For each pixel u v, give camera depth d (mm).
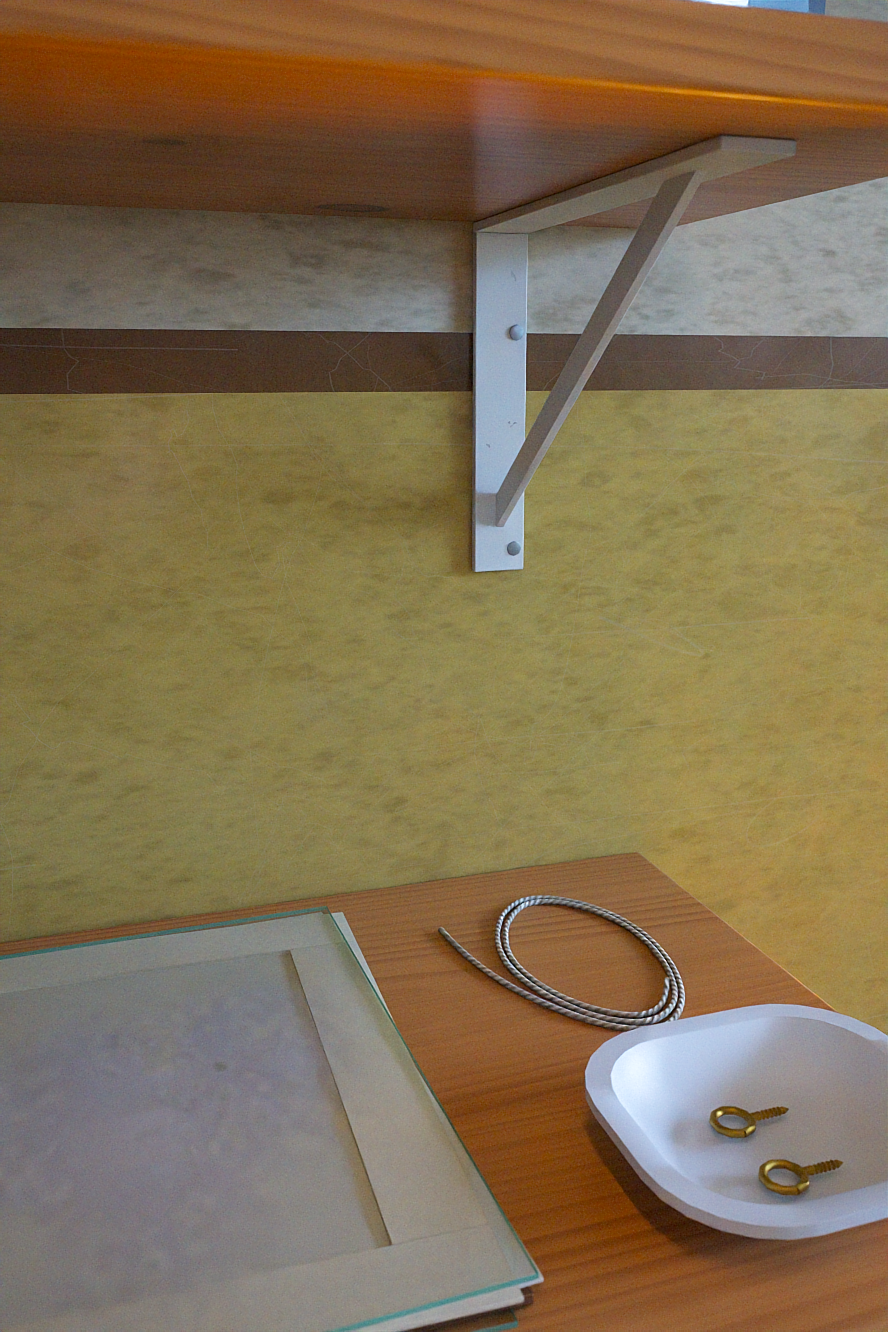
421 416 512
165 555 491
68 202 438
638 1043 387
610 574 560
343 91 267
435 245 496
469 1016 445
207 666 507
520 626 551
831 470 586
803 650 606
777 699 608
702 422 557
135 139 321
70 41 228
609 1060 378
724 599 584
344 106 282
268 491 498
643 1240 330
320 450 501
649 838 603
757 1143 369
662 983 469
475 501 524
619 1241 329
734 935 509
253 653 513
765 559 586
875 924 667
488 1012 448
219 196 424
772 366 561
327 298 487
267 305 480
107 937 508
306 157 348
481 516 526
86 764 501
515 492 504
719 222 535
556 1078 406
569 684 567
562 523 545
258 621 510
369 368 500
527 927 517
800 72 276
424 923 521
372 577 522
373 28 244
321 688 527
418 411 511
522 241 503
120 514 481
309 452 500
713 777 607
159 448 480
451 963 485
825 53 277
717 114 291
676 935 509
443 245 497
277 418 492
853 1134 373
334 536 512
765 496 577
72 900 513
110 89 265
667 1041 391
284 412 492
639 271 385
